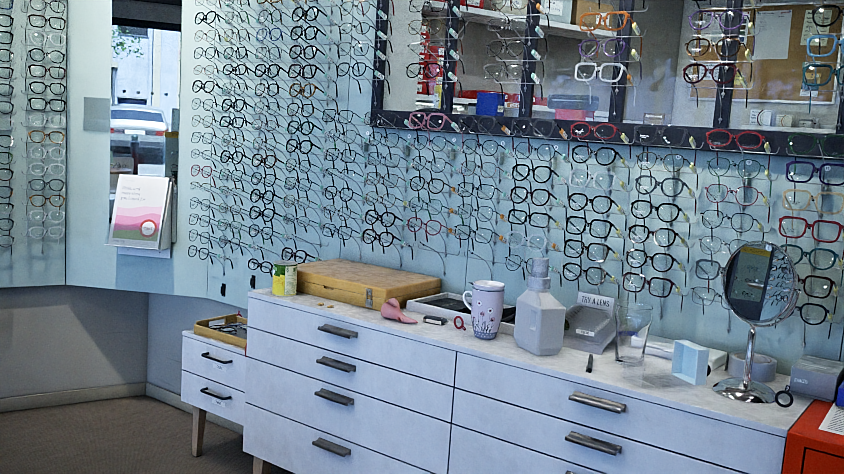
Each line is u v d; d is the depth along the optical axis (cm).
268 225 308.0
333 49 281.9
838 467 154.0
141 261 334.9
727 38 187.8
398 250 270.8
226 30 295.2
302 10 271.1
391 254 272.7
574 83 486.1
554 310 200.2
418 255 265.9
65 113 330.6
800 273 196.3
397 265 271.5
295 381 243.9
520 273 243.2
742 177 189.4
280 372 247.6
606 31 457.0
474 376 204.5
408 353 216.9
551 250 231.2
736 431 166.3
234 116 311.8
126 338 362.4
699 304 197.6
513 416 198.4
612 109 219.5
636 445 179.7
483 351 202.3
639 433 179.1
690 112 530.2
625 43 202.4
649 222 218.1
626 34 215.6
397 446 221.5
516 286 244.3
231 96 315.4
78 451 304.6
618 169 222.3
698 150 208.9
